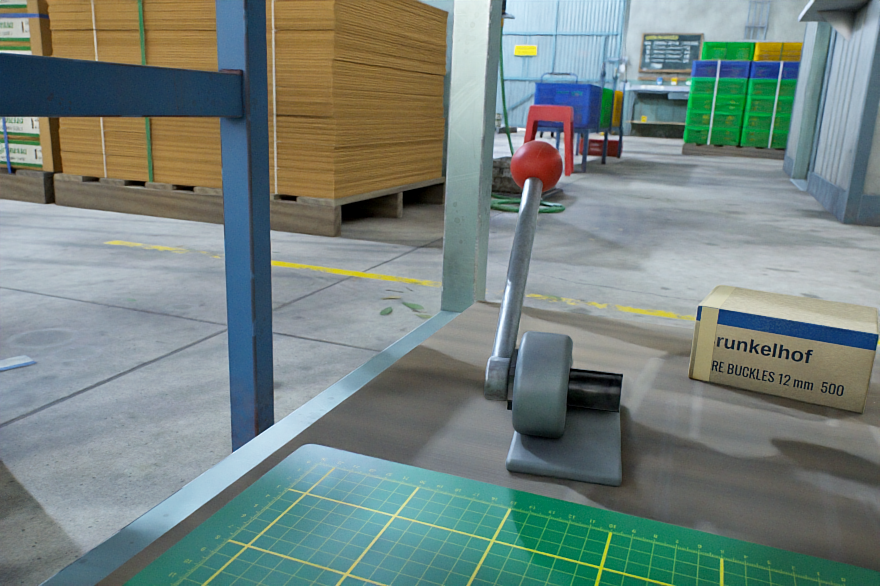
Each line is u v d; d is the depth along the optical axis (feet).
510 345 1.466
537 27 46.242
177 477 2.683
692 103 28.015
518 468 1.324
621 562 1.062
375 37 7.956
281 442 1.544
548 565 1.048
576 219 9.516
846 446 1.497
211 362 3.859
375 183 8.423
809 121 17.112
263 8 2.264
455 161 2.463
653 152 27.305
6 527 2.335
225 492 1.228
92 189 8.658
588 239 8.054
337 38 7.236
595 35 45.041
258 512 1.153
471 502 1.207
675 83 43.990
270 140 7.706
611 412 1.554
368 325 4.612
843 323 1.680
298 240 7.324
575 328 2.237
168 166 8.267
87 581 1.080
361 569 1.022
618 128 21.555
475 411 1.596
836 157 11.598
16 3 8.634
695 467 1.381
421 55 9.177
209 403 3.342
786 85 27.837
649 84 44.713
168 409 3.260
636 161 21.700
